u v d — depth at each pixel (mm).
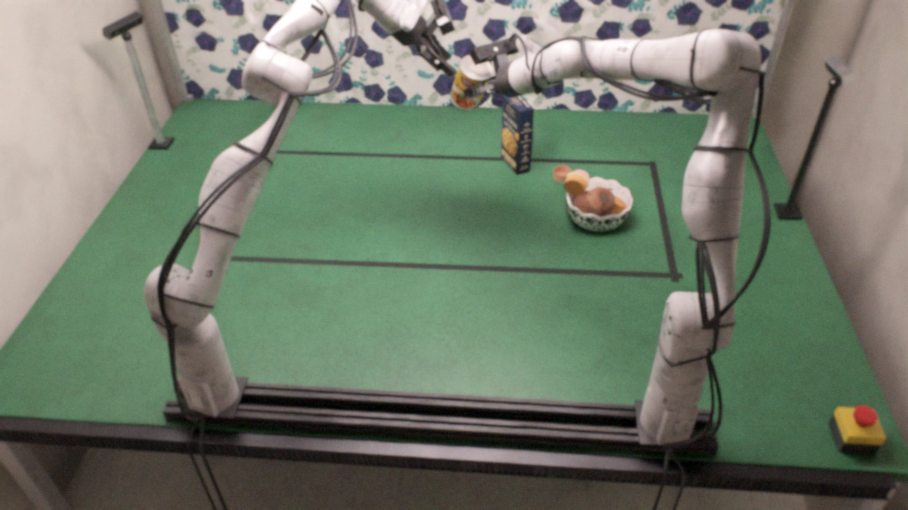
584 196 1881
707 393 1498
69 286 1768
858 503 1466
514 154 2061
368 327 1651
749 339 1607
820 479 1349
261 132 1264
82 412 1484
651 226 1910
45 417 1476
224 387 1409
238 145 1262
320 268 1804
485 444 1413
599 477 1394
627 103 2336
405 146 2217
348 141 2243
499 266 1800
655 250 1837
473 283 1756
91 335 1645
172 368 1251
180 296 1223
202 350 1321
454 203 1997
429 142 2232
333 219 1951
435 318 1669
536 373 1544
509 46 1563
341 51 2301
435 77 2333
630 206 1863
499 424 1411
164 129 2312
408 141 2238
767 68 2202
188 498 1851
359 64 2325
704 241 1150
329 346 1610
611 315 1669
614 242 1863
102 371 1565
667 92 2299
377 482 1878
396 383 1529
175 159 2181
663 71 1171
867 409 1366
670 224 1915
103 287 1763
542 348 1596
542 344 1605
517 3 2152
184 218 1964
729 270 1160
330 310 1694
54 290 1758
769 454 1387
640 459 1386
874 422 1345
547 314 1674
